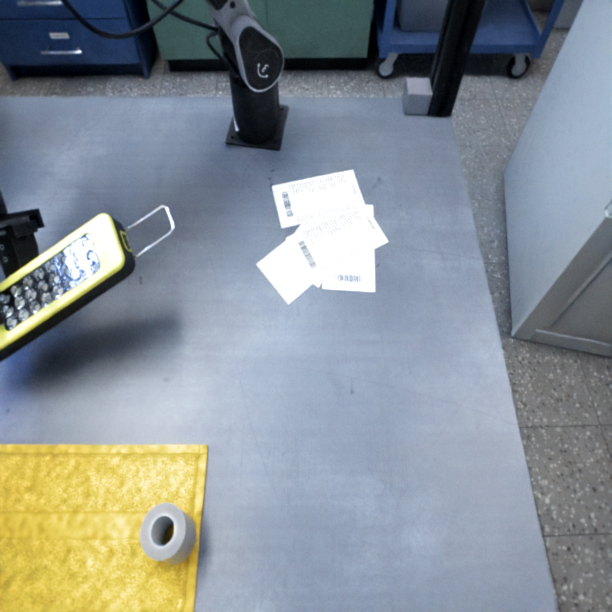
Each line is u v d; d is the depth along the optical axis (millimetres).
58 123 710
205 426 495
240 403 507
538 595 425
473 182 1688
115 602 415
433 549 442
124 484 463
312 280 581
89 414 499
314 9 1722
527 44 1792
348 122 717
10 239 479
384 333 549
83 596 417
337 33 1798
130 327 549
